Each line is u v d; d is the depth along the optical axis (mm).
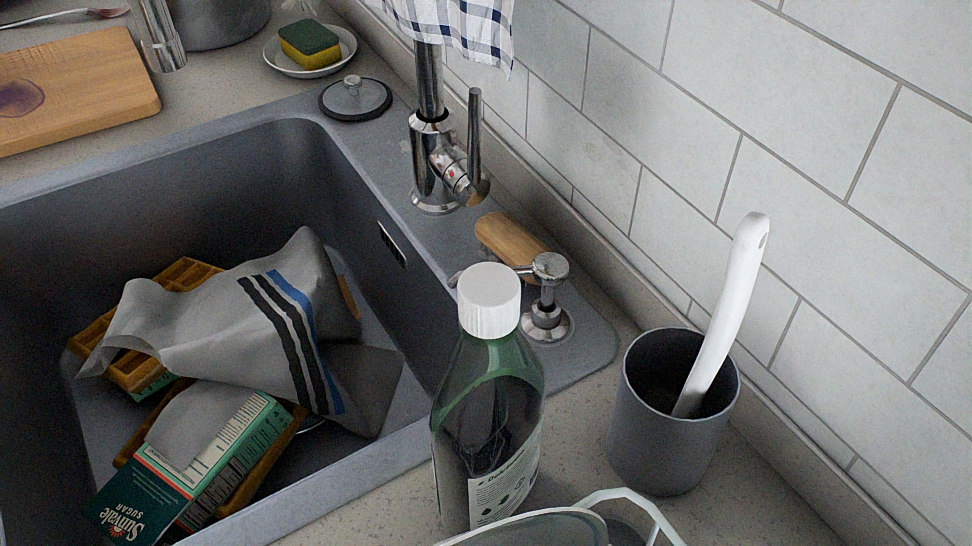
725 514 509
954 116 323
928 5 315
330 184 879
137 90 845
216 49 941
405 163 775
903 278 378
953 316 362
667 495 515
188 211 846
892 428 424
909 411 408
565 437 552
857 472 463
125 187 790
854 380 435
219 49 941
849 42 354
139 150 794
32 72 873
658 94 491
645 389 546
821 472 487
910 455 420
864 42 347
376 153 787
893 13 330
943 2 309
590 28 529
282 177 885
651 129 512
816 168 400
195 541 497
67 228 783
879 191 371
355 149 792
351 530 504
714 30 426
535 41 600
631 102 520
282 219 920
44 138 798
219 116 840
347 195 833
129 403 799
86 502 702
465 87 749
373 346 850
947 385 380
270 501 517
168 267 862
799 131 400
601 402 573
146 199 811
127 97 836
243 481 686
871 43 344
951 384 378
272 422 693
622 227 592
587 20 528
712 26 426
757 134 428
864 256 395
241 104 856
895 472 435
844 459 469
